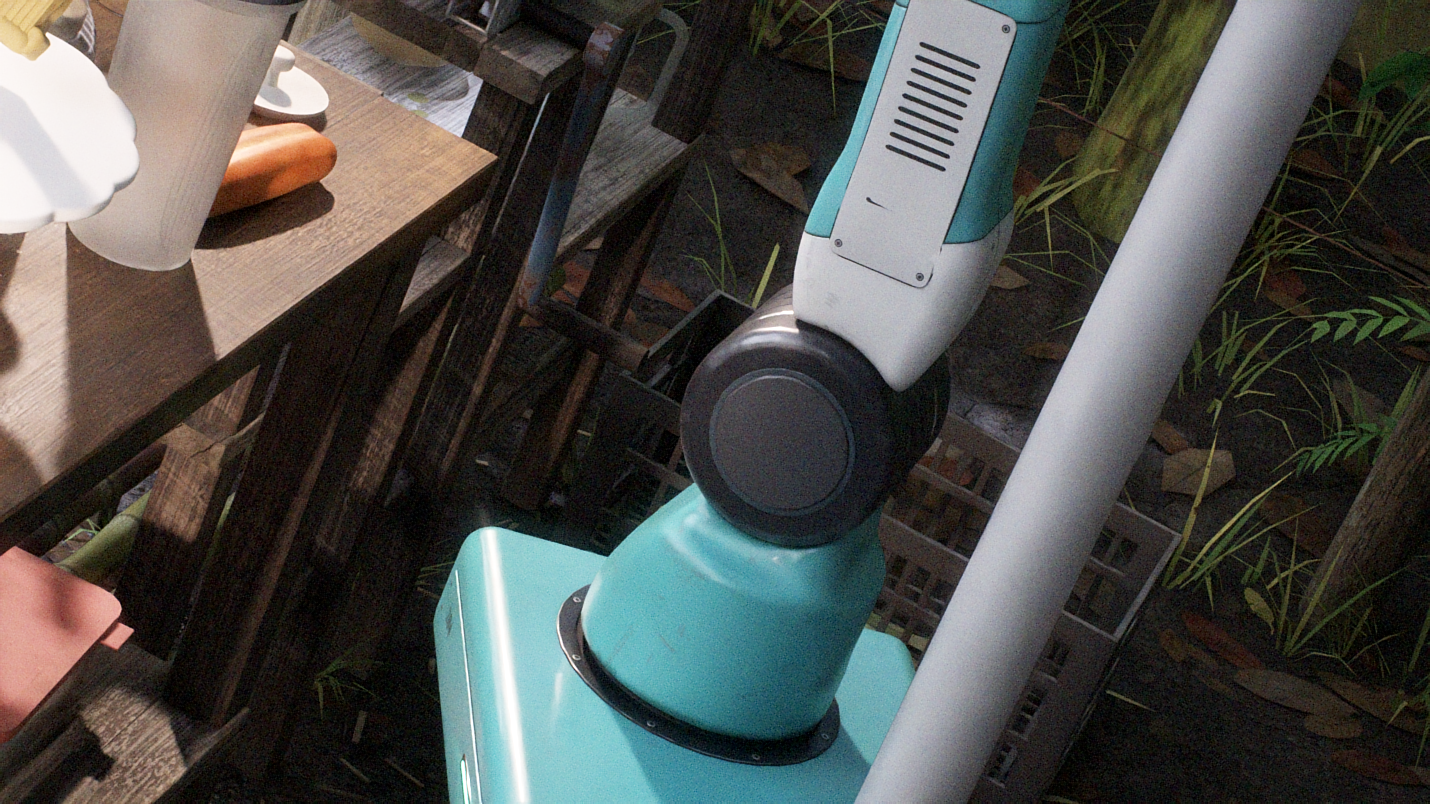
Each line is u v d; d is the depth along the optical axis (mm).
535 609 2032
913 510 3987
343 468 3186
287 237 2166
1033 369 4672
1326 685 4283
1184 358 1782
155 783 2430
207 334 2027
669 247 4622
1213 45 4909
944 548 3662
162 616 2737
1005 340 4706
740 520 1940
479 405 3403
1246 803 3968
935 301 1880
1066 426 1792
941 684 1857
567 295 4413
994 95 1843
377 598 3486
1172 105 4947
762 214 4762
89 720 2463
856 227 1880
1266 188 1740
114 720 2474
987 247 1887
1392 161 5480
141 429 1931
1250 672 4231
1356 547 4354
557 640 2013
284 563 2455
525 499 3919
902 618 4013
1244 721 4129
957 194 1863
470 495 3906
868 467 1906
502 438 4042
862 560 1996
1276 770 4058
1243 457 4675
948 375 1991
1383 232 5276
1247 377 4839
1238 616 4351
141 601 2739
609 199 3544
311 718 3431
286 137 2206
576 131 3091
